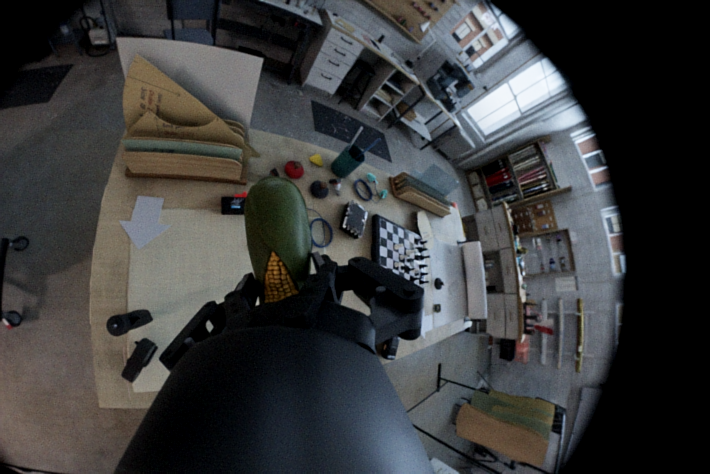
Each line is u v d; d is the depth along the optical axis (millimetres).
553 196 1926
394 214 653
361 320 64
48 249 823
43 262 803
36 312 755
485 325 2358
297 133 1637
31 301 746
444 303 739
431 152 2818
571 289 1723
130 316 257
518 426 786
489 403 1229
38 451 578
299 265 140
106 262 320
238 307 95
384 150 2140
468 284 811
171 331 357
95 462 743
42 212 809
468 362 2552
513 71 1056
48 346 765
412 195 638
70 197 899
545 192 2055
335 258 523
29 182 760
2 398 540
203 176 400
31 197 770
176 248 378
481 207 3297
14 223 711
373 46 1209
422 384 1948
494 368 3038
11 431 516
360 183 603
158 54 206
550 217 2035
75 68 855
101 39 832
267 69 1631
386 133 2257
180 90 259
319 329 68
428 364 2018
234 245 426
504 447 799
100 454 773
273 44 1507
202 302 388
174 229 380
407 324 66
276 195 132
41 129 777
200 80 273
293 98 1694
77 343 852
